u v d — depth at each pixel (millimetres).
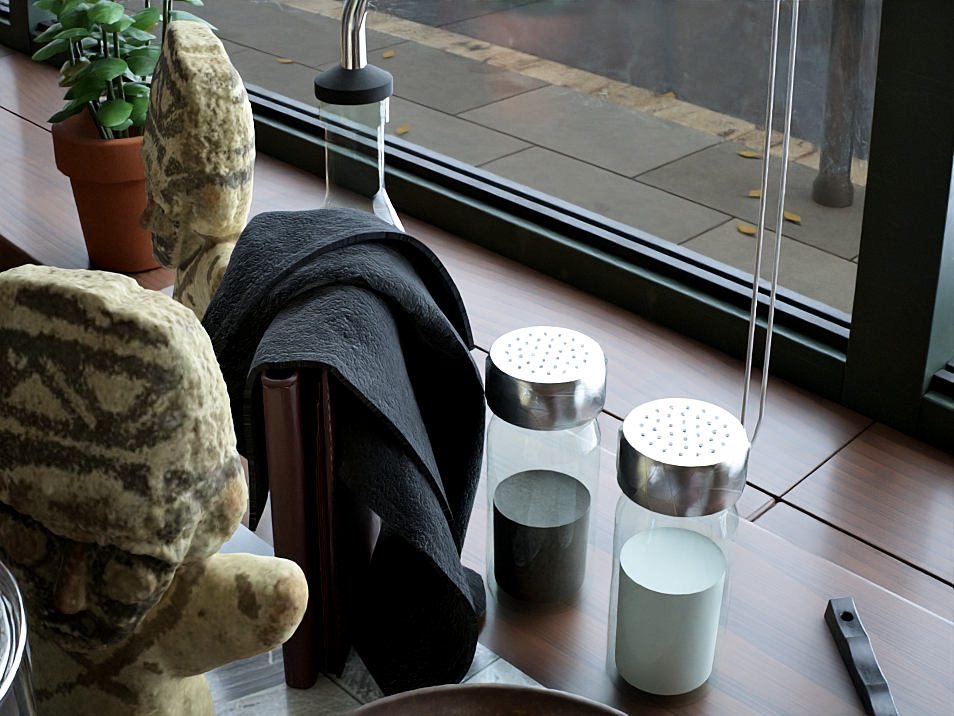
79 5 996
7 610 296
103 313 333
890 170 803
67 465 340
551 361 468
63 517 344
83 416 336
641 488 420
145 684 377
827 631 484
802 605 498
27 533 351
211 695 450
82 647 362
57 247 1091
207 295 561
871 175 814
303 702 448
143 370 334
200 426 342
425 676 450
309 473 432
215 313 445
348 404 430
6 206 1172
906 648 474
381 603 471
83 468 340
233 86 545
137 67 973
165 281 1034
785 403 879
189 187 548
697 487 412
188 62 542
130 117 1023
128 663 375
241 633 368
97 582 353
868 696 443
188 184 547
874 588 506
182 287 600
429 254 476
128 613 354
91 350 335
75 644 361
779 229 744
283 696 451
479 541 535
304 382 419
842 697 452
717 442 422
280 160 1267
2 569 304
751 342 755
